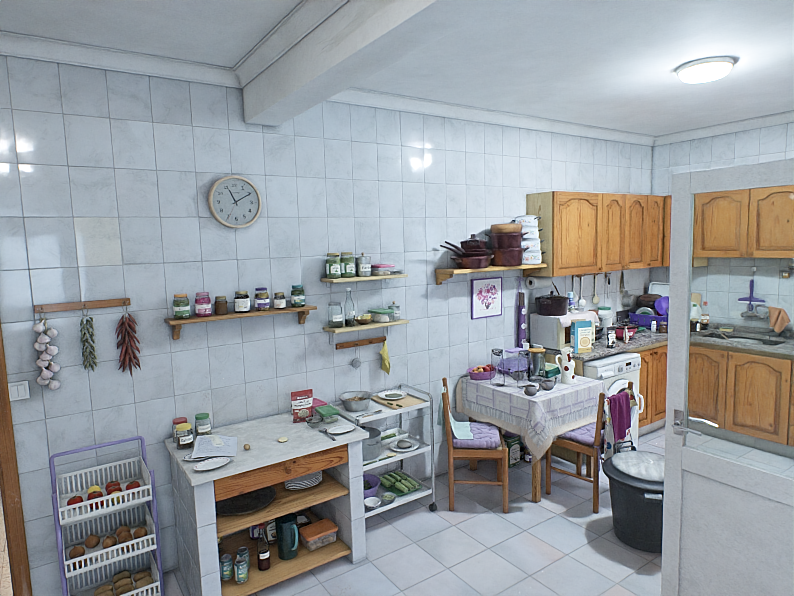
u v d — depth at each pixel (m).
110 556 2.508
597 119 4.478
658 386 4.744
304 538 3.107
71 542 2.663
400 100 3.580
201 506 2.469
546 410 3.538
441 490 3.839
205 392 3.021
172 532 2.973
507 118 4.178
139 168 2.741
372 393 3.455
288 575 2.771
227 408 3.100
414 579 2.838
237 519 2.659
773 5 2.314
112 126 2.657
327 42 2.130
